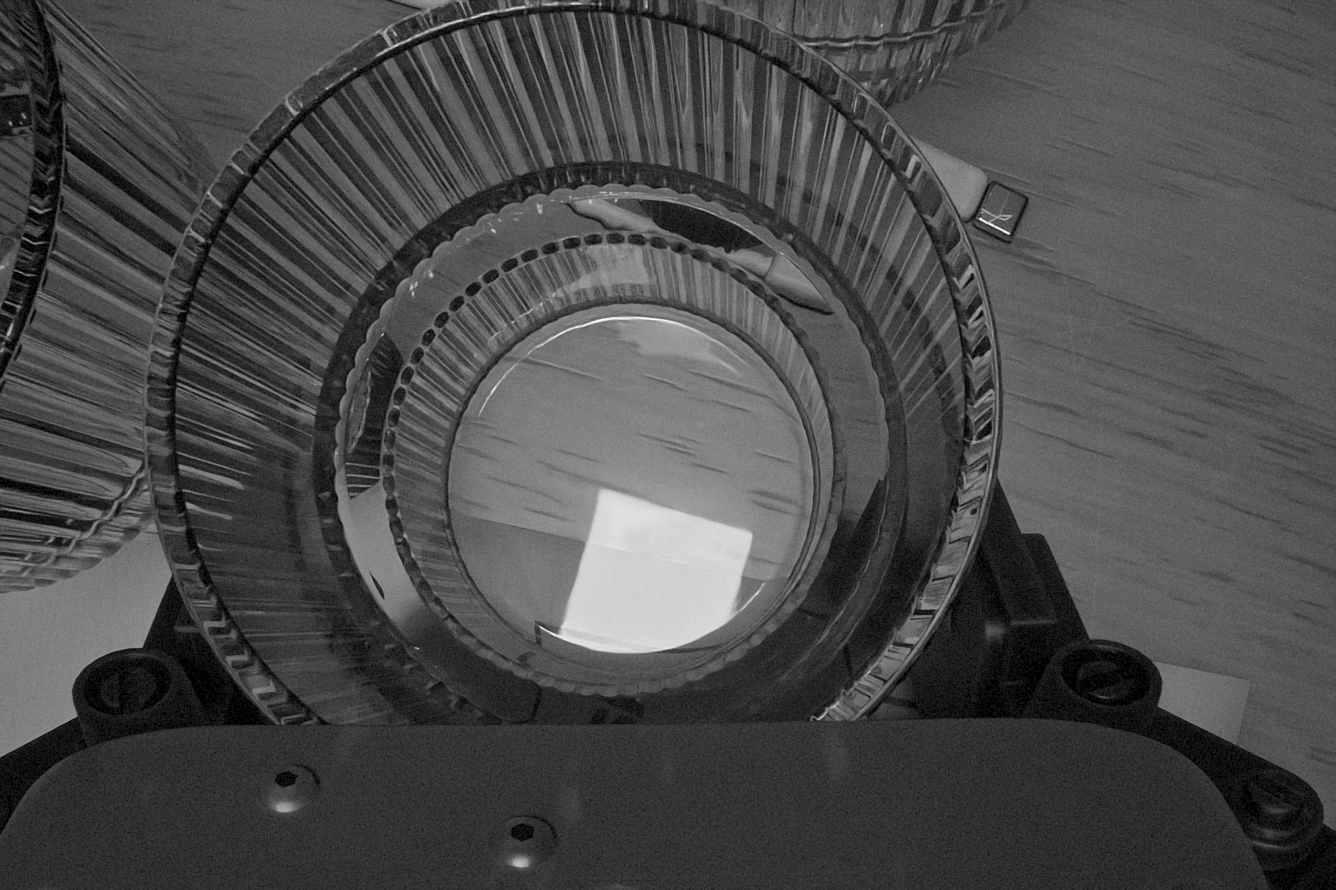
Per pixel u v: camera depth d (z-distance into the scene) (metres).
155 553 0.215
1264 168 0.213
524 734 0.106
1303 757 0.204
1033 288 0.213
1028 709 0.131
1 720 0.214
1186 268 0.212
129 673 0.136
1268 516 0.208
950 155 0.211
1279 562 0.207
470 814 0.099
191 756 0.103
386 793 0.100
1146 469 0.210
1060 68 0.216
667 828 0.098
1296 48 0.214
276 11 0.223
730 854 0.096
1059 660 0.137
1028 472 0.210
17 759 0.129
